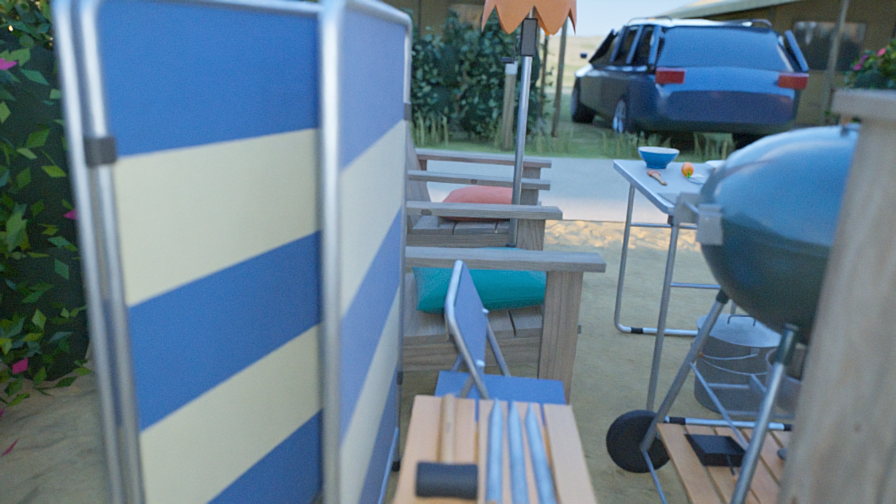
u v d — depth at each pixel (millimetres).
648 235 4226
